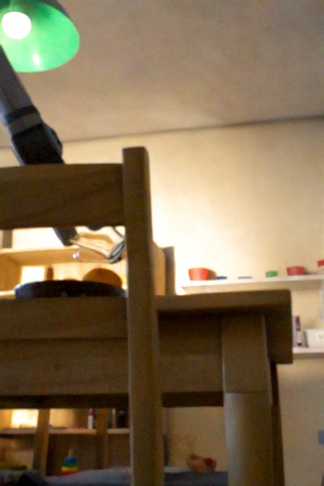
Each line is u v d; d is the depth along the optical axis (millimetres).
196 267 2982
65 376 818
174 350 800
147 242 622
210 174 3306
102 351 819
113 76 2898
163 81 2944
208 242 3180
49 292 945
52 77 2903
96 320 619
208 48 2688
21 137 1061
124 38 2614
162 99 3106
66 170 651
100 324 618
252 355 771
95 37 2606
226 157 3320
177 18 2488
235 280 2838
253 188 3228
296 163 3225
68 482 1232
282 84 2977
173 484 1187
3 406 1536
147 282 614
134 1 2387
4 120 1057
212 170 3311
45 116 3268
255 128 3341
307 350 2650
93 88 3000
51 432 2722
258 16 2480
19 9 1499
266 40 2635
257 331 780
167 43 2651
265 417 744
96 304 625
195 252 3177
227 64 2808
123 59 2764
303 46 2679
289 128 3300
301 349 2657
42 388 819
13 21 1474
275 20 2505
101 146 3503
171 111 3226
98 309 623
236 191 3242
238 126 3367
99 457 1594
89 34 2586
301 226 3107
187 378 785
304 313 2961
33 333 619
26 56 1632
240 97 3092
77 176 648
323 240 3060
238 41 2640
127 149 643
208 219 3222
